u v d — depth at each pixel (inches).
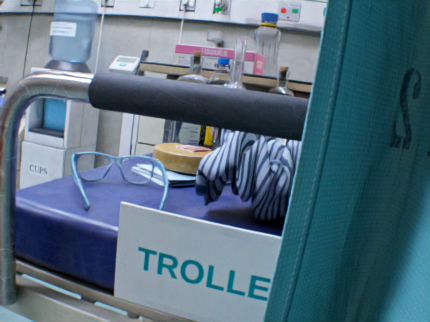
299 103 11.39
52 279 16.47
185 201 20.62
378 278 8.49
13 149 14.50
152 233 13.46
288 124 11.32
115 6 98.37
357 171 7.92
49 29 106.05
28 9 105.37
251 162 17.10
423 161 7.57
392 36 7.67
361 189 8.11
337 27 6.37
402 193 8.25
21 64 109.53
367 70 7.40
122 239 13.80
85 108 93.66
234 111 11.66
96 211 17.08
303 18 87.37
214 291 13.10
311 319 8.12
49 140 89.86
